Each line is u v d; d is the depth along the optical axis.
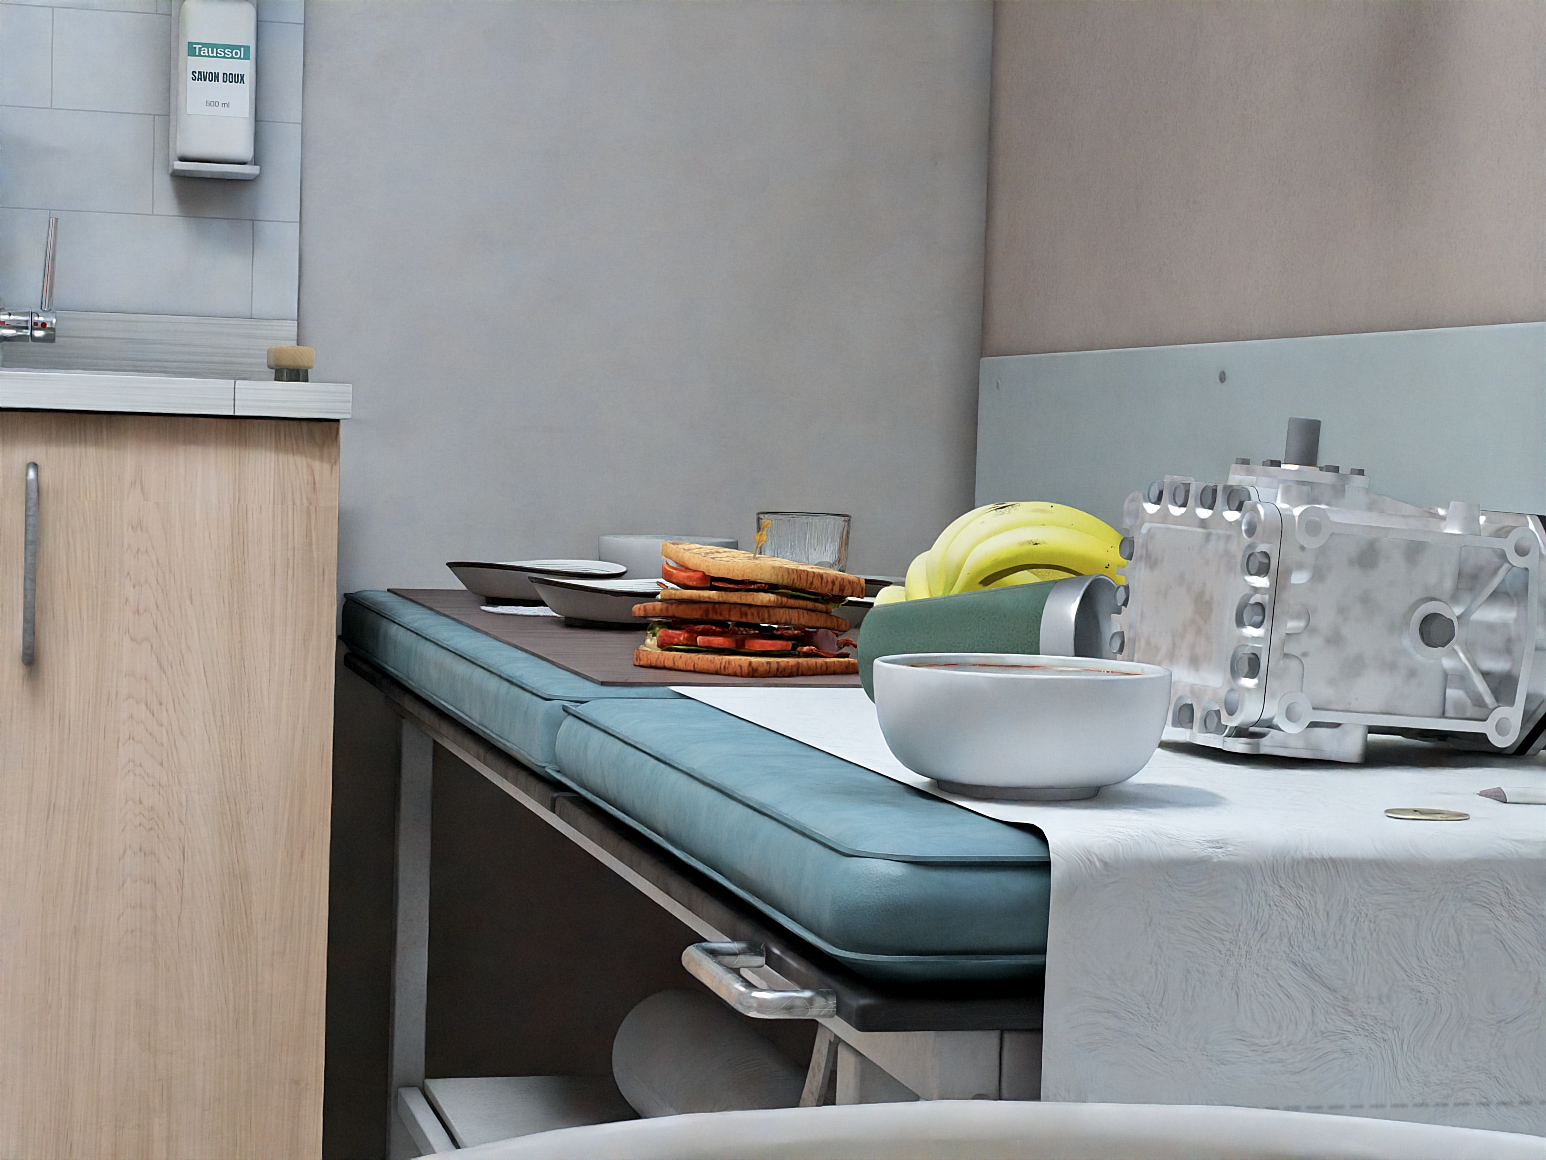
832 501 3.242
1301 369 2.440
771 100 3.203
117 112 3.031
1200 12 2.693
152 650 2.584
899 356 3.252
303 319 3.094
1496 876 1.296
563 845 3.189
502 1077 2.938
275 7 3.063
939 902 1.240
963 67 3.253
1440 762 1.631
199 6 2.969
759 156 3.203
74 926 2.580
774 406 3.221
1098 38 2.943
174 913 2.600
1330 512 1.591
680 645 2.085
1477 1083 1.302
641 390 3.185
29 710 2.562
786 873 1.329
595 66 3.155
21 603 2.556
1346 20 2.400
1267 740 1.599
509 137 3.136
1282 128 2.515
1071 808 1.364
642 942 3.216
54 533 2.559
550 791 1.930
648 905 3.215
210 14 2.972
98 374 2.585
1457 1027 1.299
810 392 3.230
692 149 3.185
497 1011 3.181
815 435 3.234
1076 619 1.834
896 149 3.239
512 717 2.036
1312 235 2.453
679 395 3.195
